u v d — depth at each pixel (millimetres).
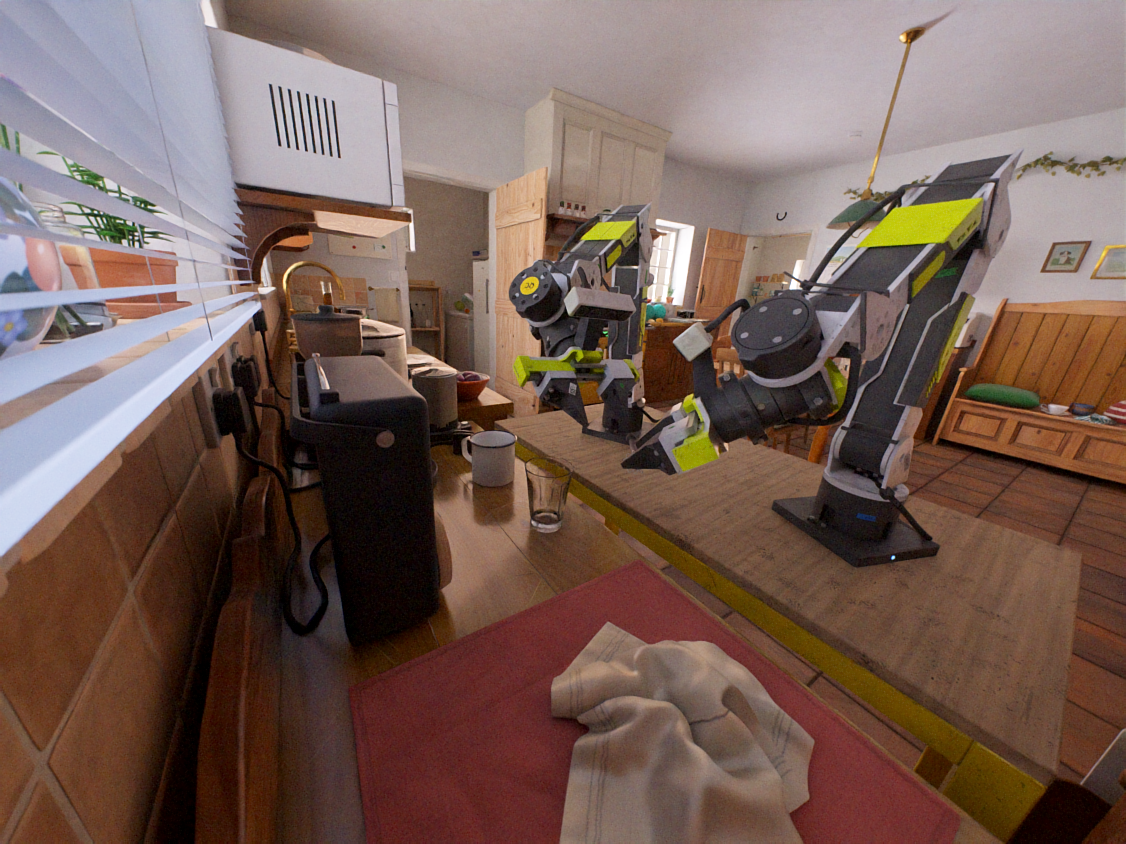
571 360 493
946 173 420
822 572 470
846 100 2839
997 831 306
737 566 473
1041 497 2594
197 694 286
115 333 192
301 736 300
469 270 5376
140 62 274
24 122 155
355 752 292
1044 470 3050
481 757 292
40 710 144
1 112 145
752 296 8518
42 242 235
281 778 274
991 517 2309
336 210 879
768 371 322
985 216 380
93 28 201
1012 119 2992
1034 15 1946
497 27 2237
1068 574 489
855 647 370
